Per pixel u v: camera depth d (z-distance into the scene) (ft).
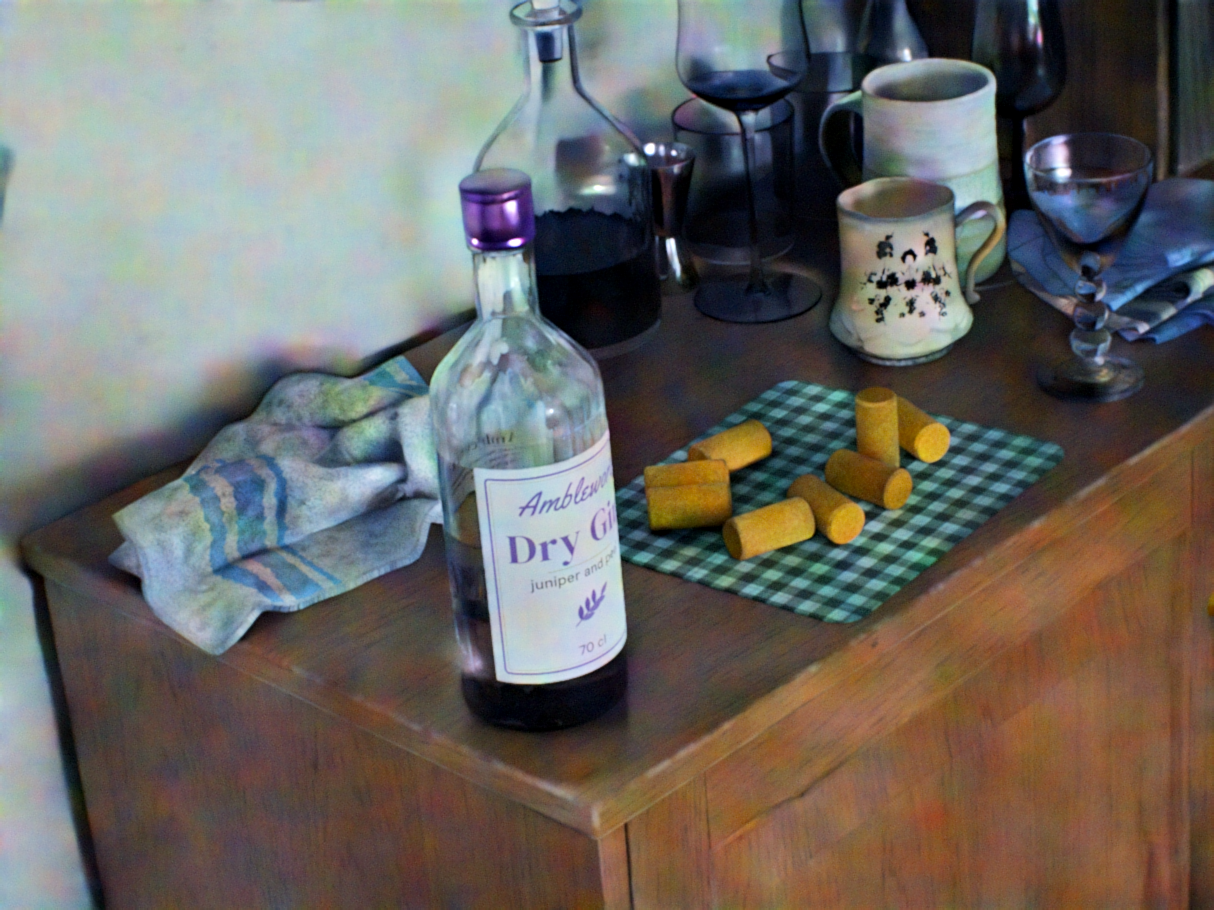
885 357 5.841
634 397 5.822
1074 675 5.555
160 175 5.607
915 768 5.259
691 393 5.818
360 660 5.004
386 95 5.972
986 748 5.399
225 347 5.837
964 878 5.462
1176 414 5.574
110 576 5.338
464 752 4.739
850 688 5.032
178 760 5.473
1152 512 5.600
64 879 5.894
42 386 5.535
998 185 6.135
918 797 5.278
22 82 5.323
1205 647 5.882
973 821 5.433
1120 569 5.569
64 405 5.584
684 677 4.873
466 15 6.074
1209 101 6.537
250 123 5.734
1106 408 5.619
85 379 5.604
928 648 5.171
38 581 5.649
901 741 5.227
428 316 6.222
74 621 5.549
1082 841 5.739
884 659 5.083
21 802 5.761
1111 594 5.615
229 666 5.219
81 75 5.413
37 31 5.317
